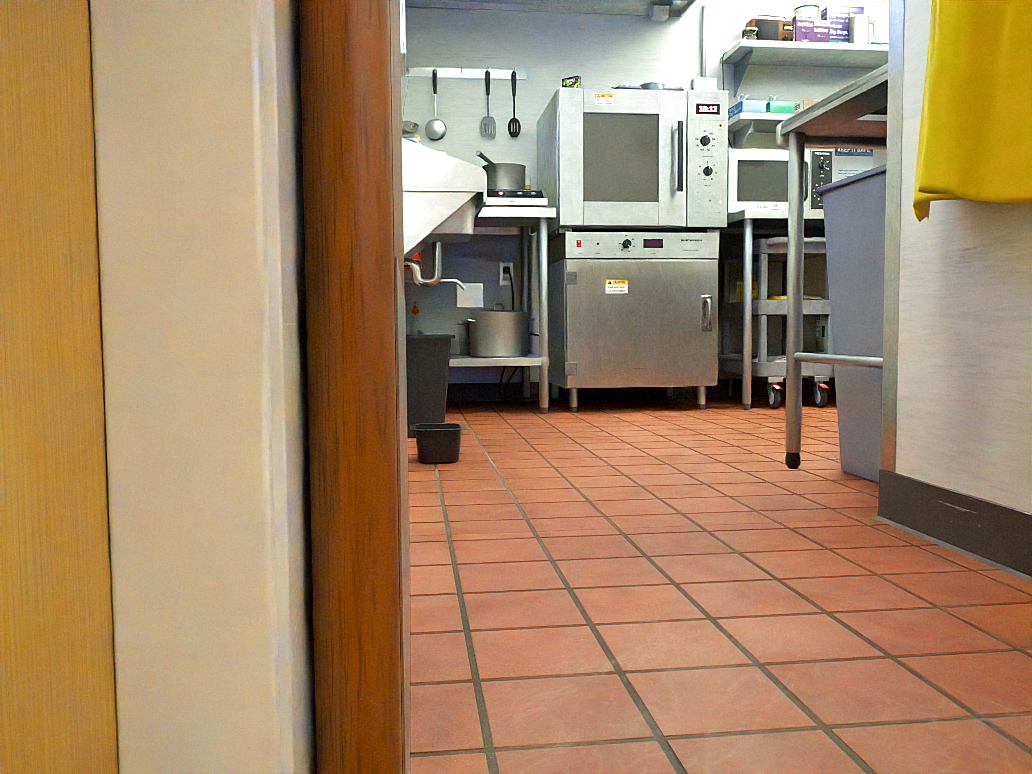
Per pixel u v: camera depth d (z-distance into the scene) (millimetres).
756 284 4447
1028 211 1322
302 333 450
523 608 1210
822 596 1253
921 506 1606
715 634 1102
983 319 1430
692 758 786
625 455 2643
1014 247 1354
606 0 4423
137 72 353
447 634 1110
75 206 333
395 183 527
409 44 4427
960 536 1492
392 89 468
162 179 356
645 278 3934
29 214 293
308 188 424
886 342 1720
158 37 353
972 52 1271
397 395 467
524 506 1901
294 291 421
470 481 2216
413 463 2519
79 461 333
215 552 368
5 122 276
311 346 430
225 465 366
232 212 361
